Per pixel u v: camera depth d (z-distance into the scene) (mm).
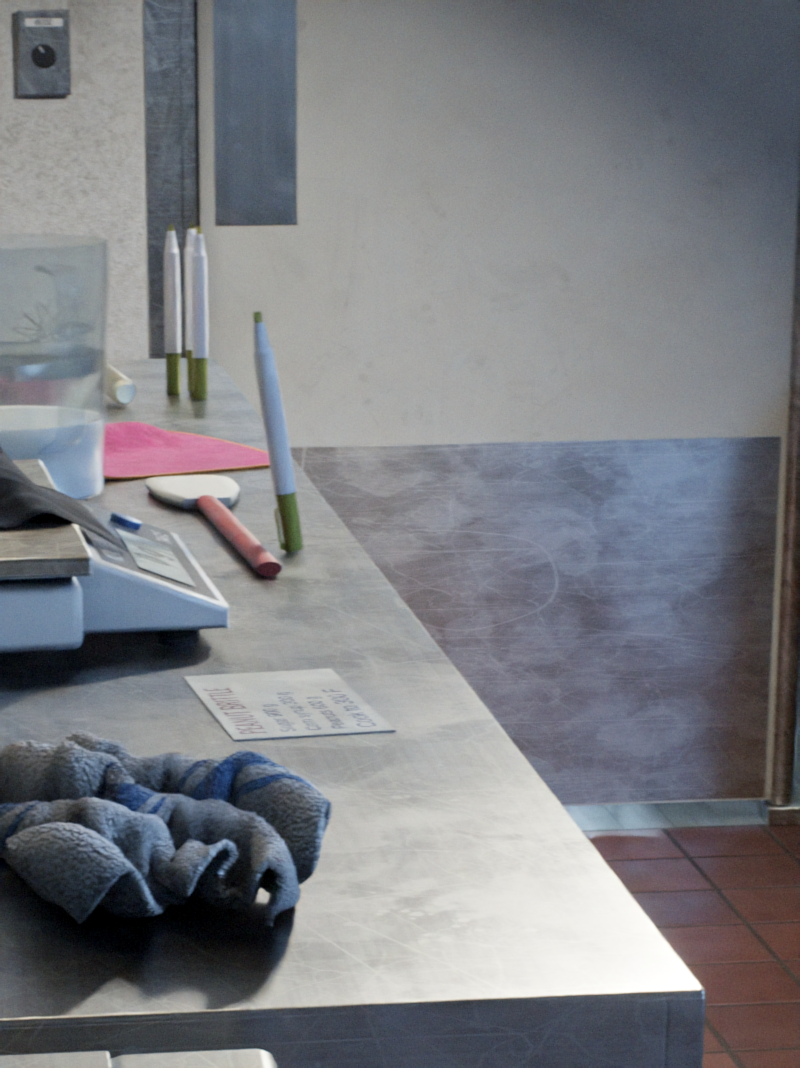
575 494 4114
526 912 992
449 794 1145
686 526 4146
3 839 1017
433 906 999
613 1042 912
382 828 1097
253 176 3940
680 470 4122
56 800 1009
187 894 974
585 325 4050
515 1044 909
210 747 1222
